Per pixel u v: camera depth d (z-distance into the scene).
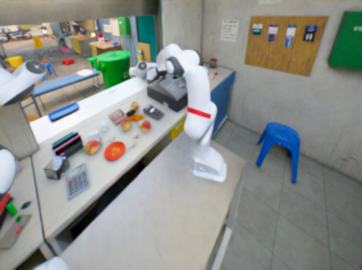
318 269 0.980
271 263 1.012
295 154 1.406
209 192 0.733
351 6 1.197
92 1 1.131
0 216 0.641
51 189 0.738
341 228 1.152
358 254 1.031
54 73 4.222
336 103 1.410
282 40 1.559
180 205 0.689
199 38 2.204
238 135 2.025
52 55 6.502
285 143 1.420
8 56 6.690
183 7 1.774
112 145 0.953
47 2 0.938
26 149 0.908
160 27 1.661
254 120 2.016
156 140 0.999
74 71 4.571
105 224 0.639
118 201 0.715
